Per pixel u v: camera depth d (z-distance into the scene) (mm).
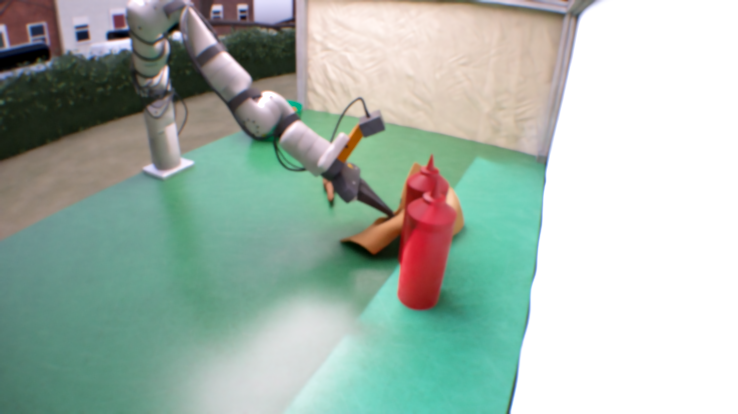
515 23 1193
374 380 501
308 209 925
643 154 231
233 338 553
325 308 627
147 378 467
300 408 455
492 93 1353
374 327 593
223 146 1310
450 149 1367
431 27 1349
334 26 1539
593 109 480
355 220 888
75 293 599
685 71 168
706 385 92
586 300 289
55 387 421
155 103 992
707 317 106
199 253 743
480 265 748
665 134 191
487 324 601
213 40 642
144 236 784
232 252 753
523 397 409
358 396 476
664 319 141
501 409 455
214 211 897
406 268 603
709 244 119
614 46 400
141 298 610
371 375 509
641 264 189
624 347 178
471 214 936
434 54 1396
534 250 800
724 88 122
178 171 1084
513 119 1358
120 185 1009
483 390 484
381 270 725
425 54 1413
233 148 1293
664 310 144
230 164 1163
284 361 523
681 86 173
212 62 637
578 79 777
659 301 153
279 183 1049
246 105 668
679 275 139
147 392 446
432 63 1417
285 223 863
